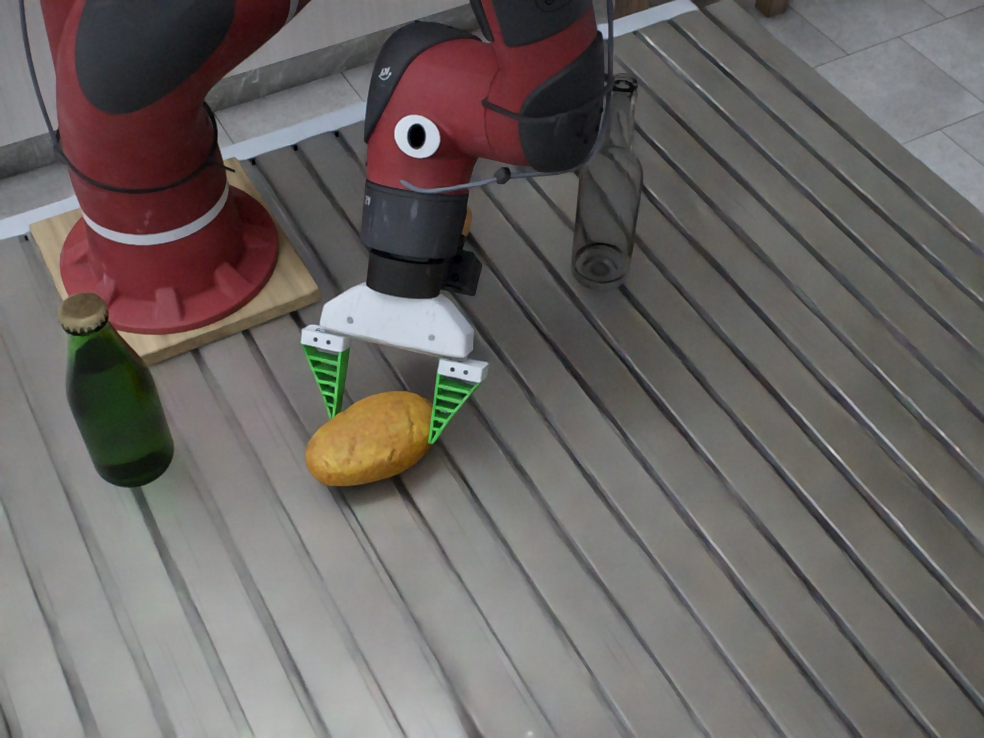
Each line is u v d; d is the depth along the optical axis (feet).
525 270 3.971
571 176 4.269
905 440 3.555
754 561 3.285
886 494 3.432
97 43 2.931
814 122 4.482
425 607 3.180
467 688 3.037
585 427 3.565
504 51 2.643
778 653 3.113
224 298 3.742
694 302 3.914
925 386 3.686
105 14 2.896
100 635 3.113
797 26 9.280
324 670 3.062
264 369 3.736
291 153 4.321
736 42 4.838
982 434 3.574
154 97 3.032
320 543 3.298
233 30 2.973
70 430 3.526
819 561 3.289
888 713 3.014
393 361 3.714
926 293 3.935
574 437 3.541
